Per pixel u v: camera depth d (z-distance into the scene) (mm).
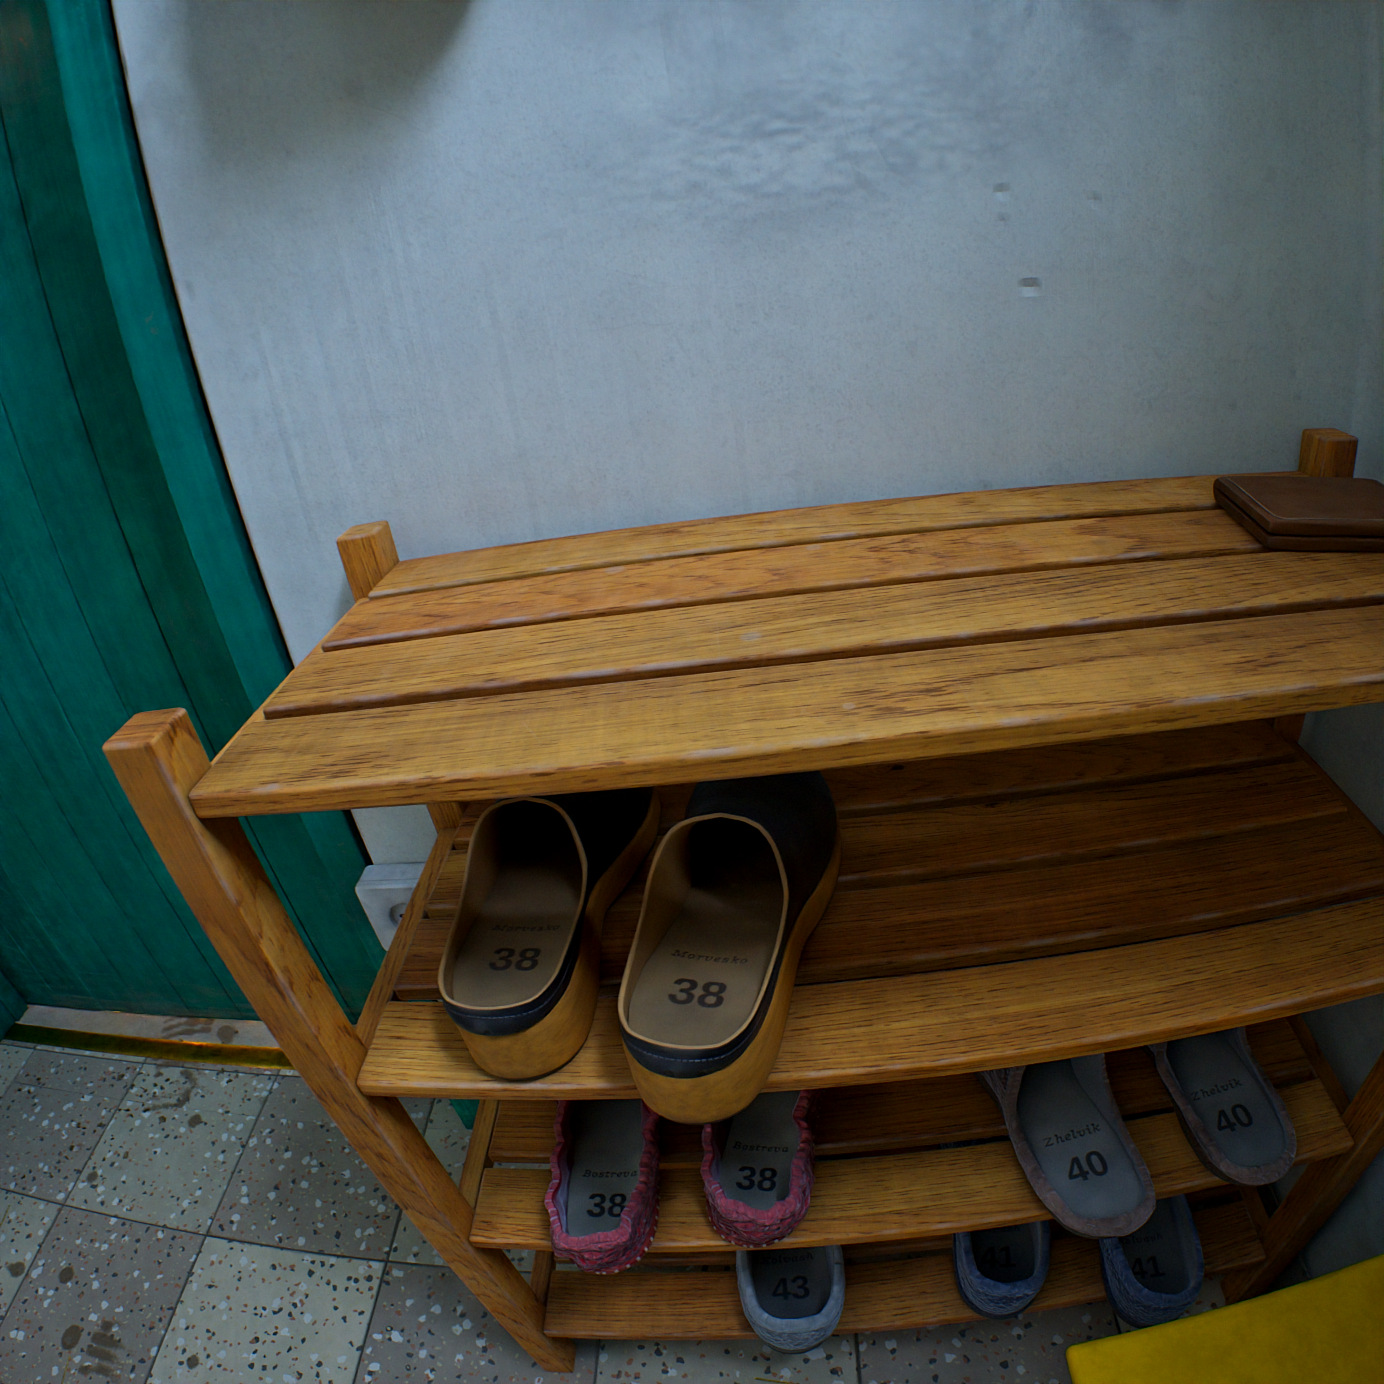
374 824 691
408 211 456
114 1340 669
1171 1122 504
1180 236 440
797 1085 392
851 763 294
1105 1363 311
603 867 499
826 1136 553
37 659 806
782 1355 655
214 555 569
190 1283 742
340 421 523
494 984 410
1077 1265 586
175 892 975
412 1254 782
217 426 525
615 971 467
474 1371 663
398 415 521
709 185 446
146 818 318
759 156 437
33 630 787
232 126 424
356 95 418
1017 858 500
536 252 469
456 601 465
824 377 502
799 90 416
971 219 448
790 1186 481
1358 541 362
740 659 356
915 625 358
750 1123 563
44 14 482
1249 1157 454
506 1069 395
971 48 396
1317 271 439
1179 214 433
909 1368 624
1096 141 417
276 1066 1032
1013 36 390
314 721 358
